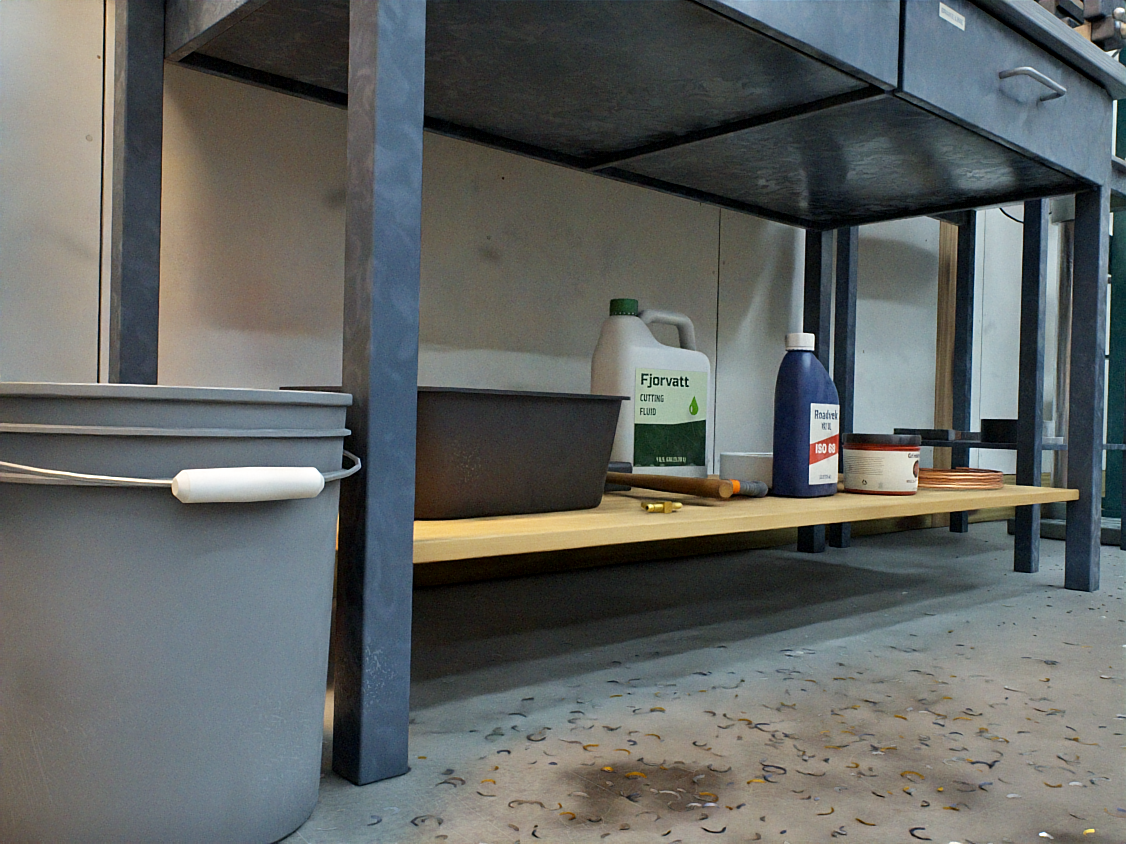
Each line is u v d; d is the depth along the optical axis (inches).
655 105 52.30
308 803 26.23
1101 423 67.98
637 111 53.39
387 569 29.37
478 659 44.34
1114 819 28.09
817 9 43.24
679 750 32.81
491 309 65.05
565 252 69.43
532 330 67.50
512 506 39.96
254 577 23.75
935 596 63.94
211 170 52.20
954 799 29.20
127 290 45.23
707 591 63.53
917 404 103.74
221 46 45.51
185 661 22.87
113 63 48.81
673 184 70.57
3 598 23.06
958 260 103.58
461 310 63.40
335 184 57.13
